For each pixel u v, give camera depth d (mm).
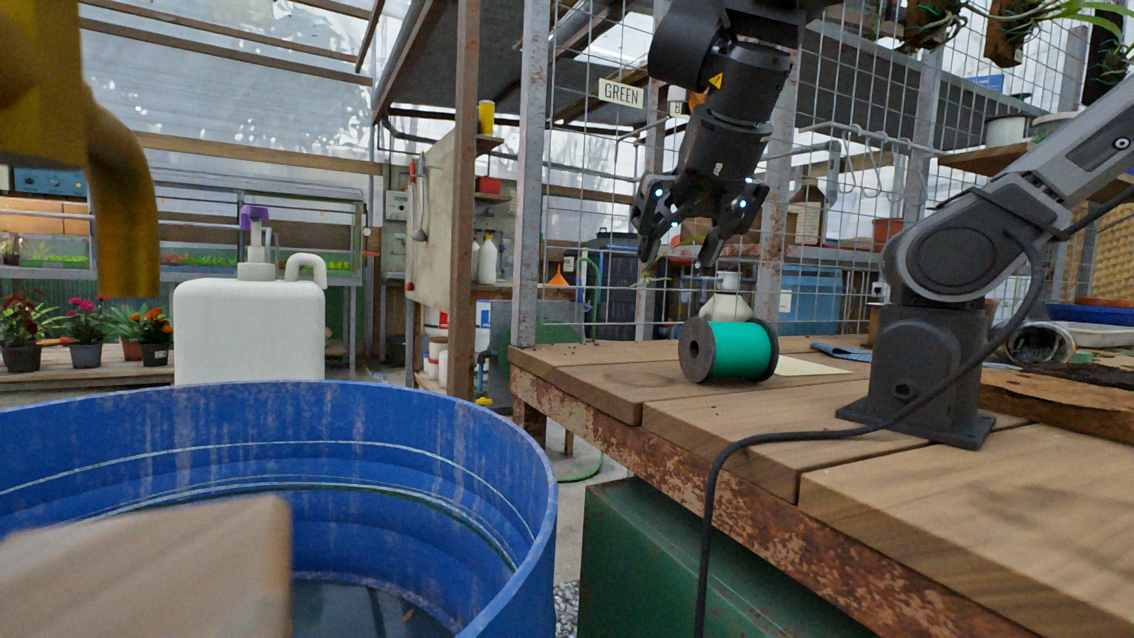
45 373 1518
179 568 66
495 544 524
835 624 354
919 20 872
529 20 588
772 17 386
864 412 362
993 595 186
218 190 3233
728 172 436
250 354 663
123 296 181
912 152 943
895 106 1246
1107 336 889
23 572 64
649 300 1243
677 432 348
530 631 265
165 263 3793
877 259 1042
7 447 472
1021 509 228
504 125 4895
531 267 614
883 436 324
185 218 3890
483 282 2253
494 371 2186
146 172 177
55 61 104
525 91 598
